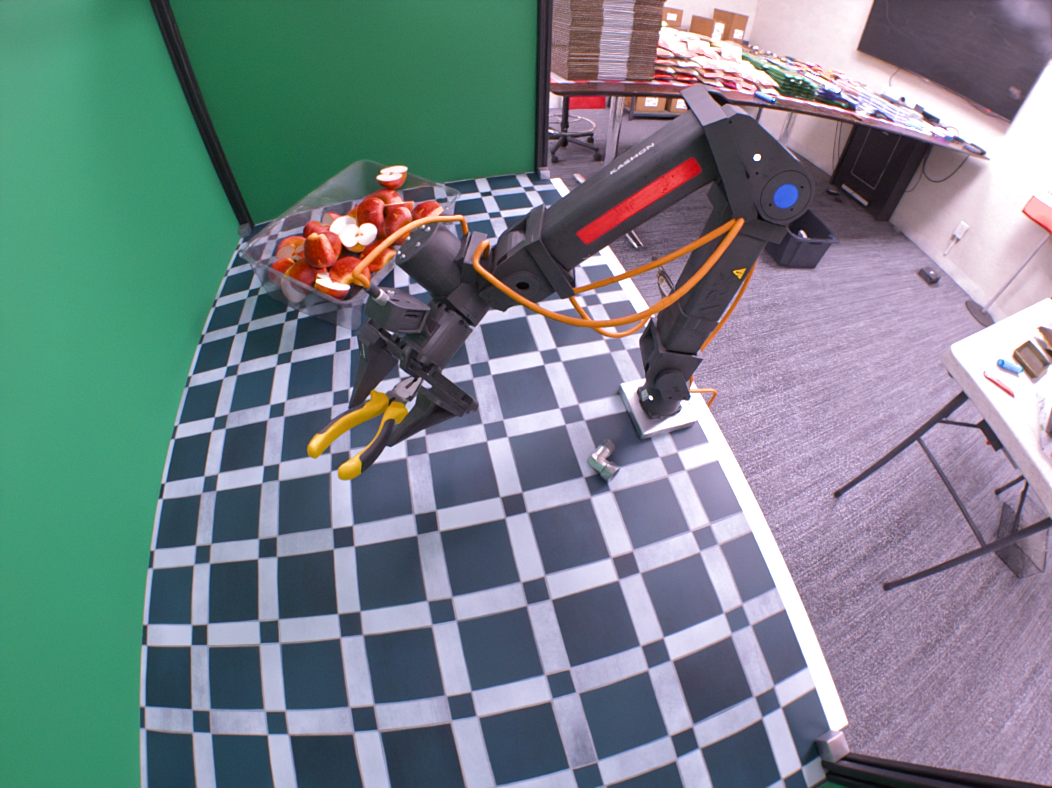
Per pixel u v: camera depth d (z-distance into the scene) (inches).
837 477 49.56
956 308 75.19
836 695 13.70
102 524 14.67
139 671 13.60
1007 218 62.35
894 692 30.97
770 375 60.88
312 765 12.52
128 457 17.91
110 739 10.04
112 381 17.50
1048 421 19.57
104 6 13.46
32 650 8.44
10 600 8.30
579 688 15.24
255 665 15.03
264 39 24.56
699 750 13.10
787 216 11.58
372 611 17.21
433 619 17.13
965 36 52.41
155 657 14.32
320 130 33.08
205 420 23.44
